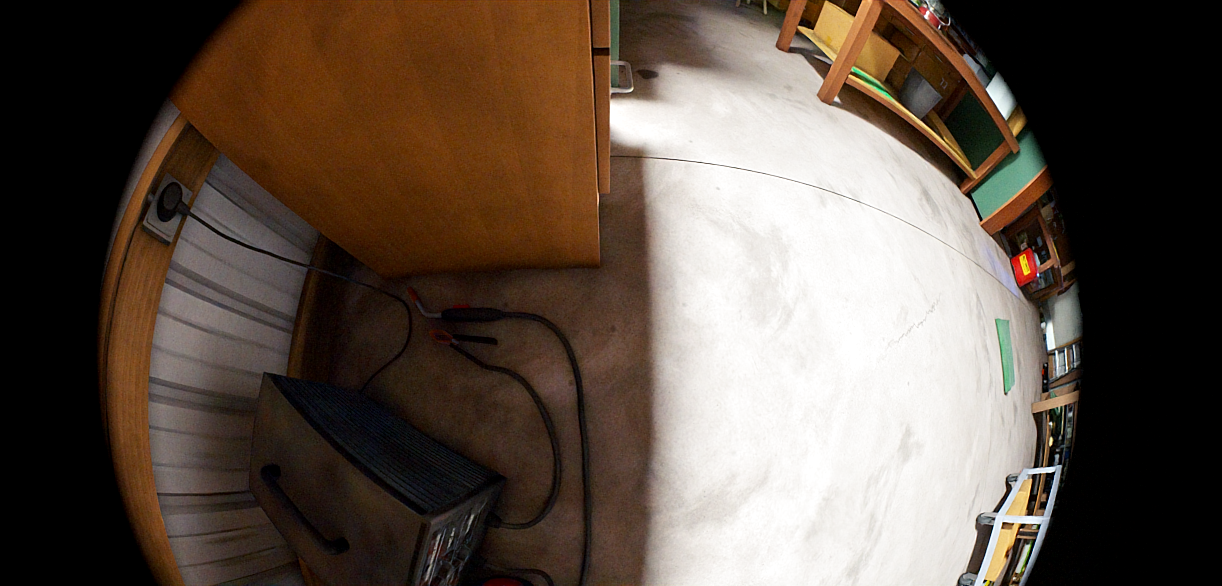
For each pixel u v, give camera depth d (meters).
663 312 0.668
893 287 0.654
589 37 0.184
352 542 0.288
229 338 0.345
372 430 0.463
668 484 0.595
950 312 0.620
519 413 0.639
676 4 1.120
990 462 0.443
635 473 0.603
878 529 0.512
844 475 0.563
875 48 0.448
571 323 0.672
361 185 0.357
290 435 0.322
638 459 0.609
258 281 0.425
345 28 0.102
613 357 0.653
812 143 0.777
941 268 0.659
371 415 0.533
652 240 0.704
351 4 0.076
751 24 1.068
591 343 0.661
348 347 0.692
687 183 0.737
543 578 0.561
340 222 0.440
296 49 0.087
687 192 0.731
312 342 0.613
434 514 0.318
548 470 0.613
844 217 0.707
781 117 0.807
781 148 0.767
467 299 0.696
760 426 0.607
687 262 0.689
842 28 0.493
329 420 0.384
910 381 0.592
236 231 0.321
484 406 0.645
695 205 0.722
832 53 0.662
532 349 0.665
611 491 0.598
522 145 0.334
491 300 0.692
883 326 0.632
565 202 0.459
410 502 0.323
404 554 0.286
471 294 0.698
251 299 0.408
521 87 0.244
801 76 0.900
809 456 0.583
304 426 0.324
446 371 0.664
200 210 0.187
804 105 0.834
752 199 0.722
